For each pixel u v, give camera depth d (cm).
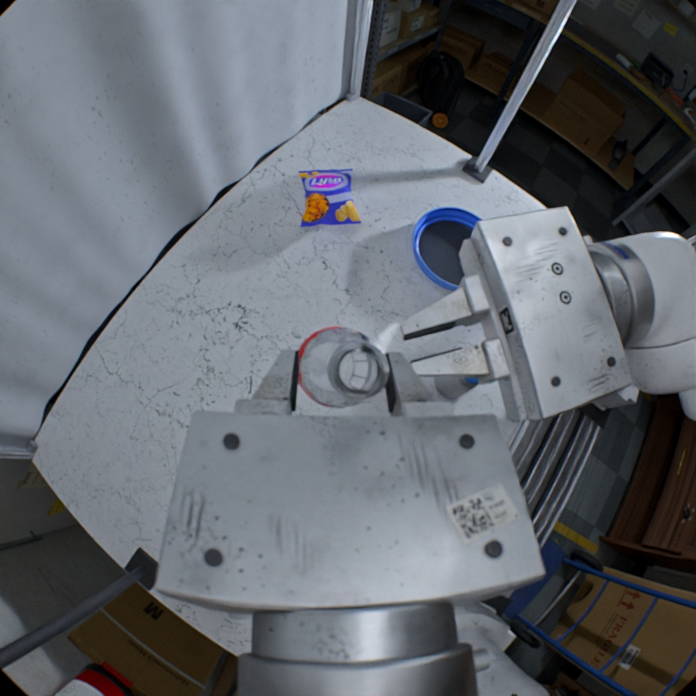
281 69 50.7
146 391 52.2
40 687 24.9
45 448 46.7
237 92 46.5
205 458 10.6
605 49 109.9
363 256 62.1
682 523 82.4
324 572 8.3
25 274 32.7
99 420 49.8
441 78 155.3
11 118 18.3
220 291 58.1
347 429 12.1
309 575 8.1
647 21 91.3
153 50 28.0
